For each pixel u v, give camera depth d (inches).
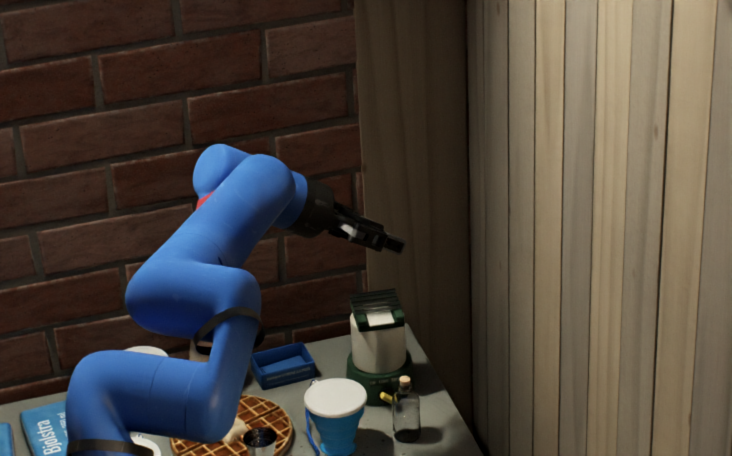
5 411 104.53
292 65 100.33
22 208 100.02
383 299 102.38
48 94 97.02
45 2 94.48
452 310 112.00
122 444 72.79
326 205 89.86
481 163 104.46
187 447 100.04
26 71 95.99
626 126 81.55
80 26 95.62
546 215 94.87
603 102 83.78
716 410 77.43
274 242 105.79
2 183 98.98
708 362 77.30
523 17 92.48
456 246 109.65
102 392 73.42
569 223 91.62
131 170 100.74
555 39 88.51
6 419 103.85
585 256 90.20
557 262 94.56
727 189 72.13
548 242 95.38
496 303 106.74
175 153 101.09
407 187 106.51
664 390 83.04
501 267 104.39
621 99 81.53
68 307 104.00
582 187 88.75
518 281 101.76
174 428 73.44
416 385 104.94
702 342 77.53
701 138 73.77
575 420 96.60
